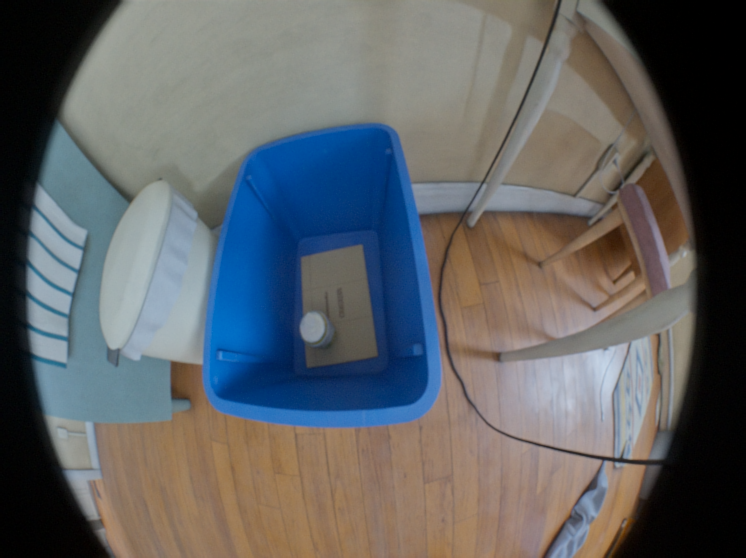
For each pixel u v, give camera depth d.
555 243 0.537
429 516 0.336
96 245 0.150
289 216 0.488
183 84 0.156
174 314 0.197
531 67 0.173
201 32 0.103
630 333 0.078
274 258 0.426
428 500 0.353
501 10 0.106
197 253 0.238
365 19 0.165
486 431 0.393
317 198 0.451
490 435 0.388
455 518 0.323
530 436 0.364
